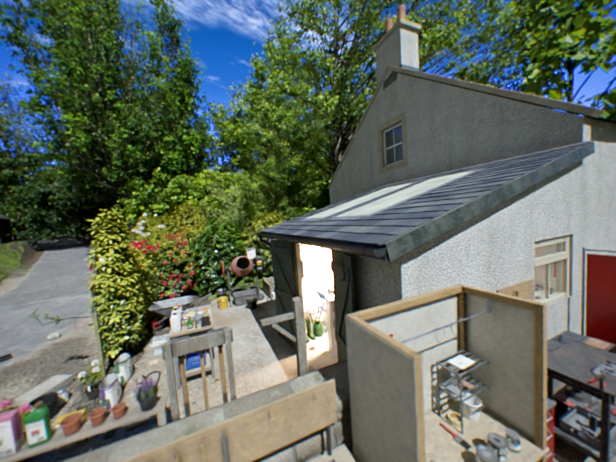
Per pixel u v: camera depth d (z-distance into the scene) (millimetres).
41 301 8699
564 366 2169
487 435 1554
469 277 2168
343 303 2408
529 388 1618
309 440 1569
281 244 4337
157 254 7444
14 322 6730
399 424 1165
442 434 1706
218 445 1220
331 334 3943
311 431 1437
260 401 1696
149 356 4435
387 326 1688
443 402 1964
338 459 1486
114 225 4183
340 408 1651
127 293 4179
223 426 1226
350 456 1499
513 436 1547
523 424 1670
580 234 3046
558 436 2172
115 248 4172
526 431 1658
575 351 2370
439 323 1908
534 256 2612
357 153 7150
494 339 1791
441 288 2020
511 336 1687
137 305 4461
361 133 6893
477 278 2216
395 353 1144
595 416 2326
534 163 2691
